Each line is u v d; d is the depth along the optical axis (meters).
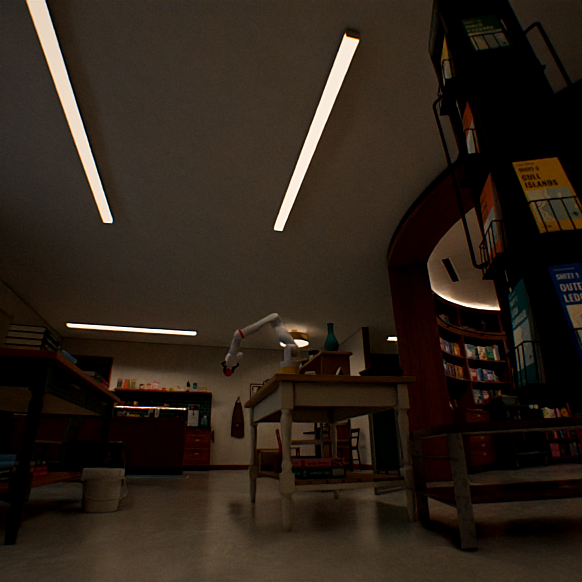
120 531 1.647
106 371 8.546
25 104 2.799
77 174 3.574
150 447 6.162
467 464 4.854
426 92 2.791
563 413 6.244
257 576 1.061
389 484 1.886
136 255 5.100
